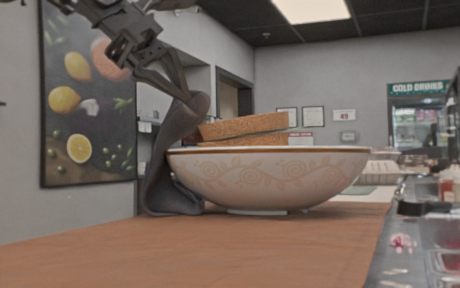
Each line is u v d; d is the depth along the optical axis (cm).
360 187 116.4
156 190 62.2
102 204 308.5
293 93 615.0
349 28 555.5
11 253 37.3
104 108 310.6
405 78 576.7
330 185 55.9
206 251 35.8
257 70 631.1
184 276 28.2
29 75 255.5
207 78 491.8
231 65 550.6
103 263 32.3
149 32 55.4
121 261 32.7
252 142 57.0
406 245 45.7
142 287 26.0
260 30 554.8
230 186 54.9
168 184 63.5
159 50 58.8
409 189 133.1
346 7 477.0
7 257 35.7
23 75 251.7
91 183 298.8
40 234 258.2
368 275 33.9
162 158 62.1
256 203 56.6
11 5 248.3
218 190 56.2
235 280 27.1
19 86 248.7
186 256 34.0
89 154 294.1
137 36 53.5
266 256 33.7
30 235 251.8
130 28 53.4
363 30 565.6
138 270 30.0
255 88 630.5
